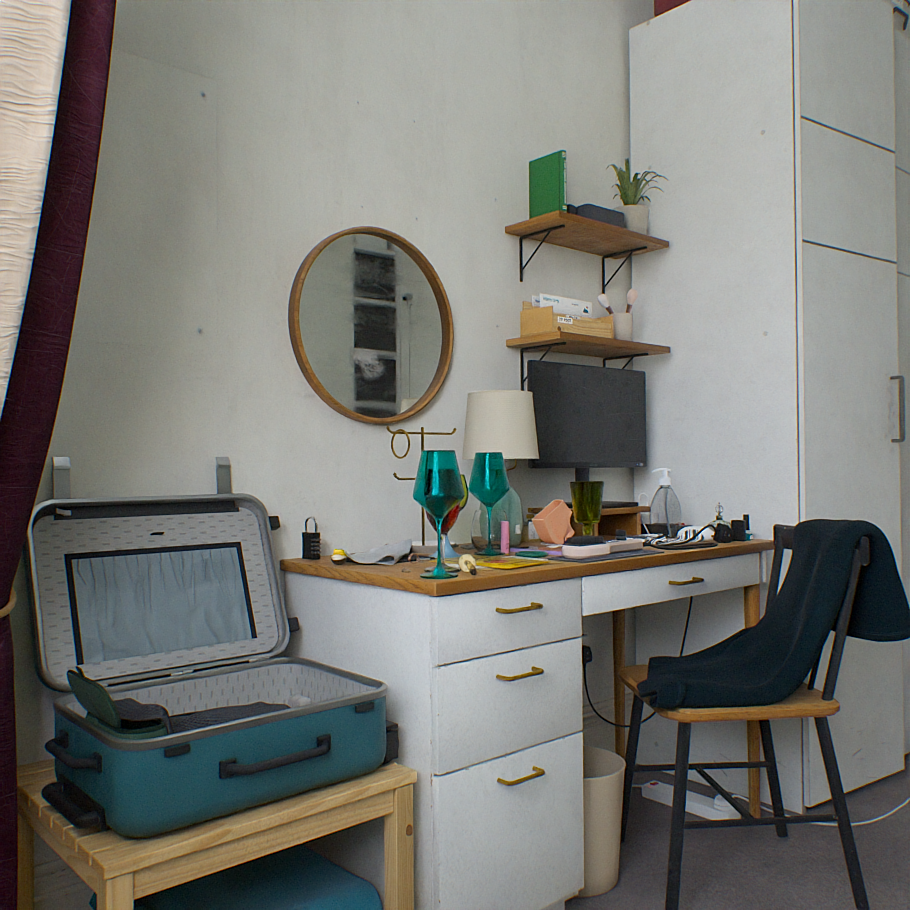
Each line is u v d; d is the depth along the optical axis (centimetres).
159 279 179.9
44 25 96.3
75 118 104.7
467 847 159.5
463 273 235.9
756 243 248.2
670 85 270.1
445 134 232.4
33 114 98.4
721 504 256.3
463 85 237.0
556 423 237.1
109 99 173.7
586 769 212.2
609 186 278.1
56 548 159.3
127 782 123.2
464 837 159.1
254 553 184.3
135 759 123.2
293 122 201.5
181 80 183.7
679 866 180.2
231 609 176.3
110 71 173.9
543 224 237.7
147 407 177.8
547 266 258.2
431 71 229.5
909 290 286.0
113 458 173.0
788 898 191.7
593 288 272.0
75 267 111.9
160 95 180.6
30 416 115.7
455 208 234.4
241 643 175.2
